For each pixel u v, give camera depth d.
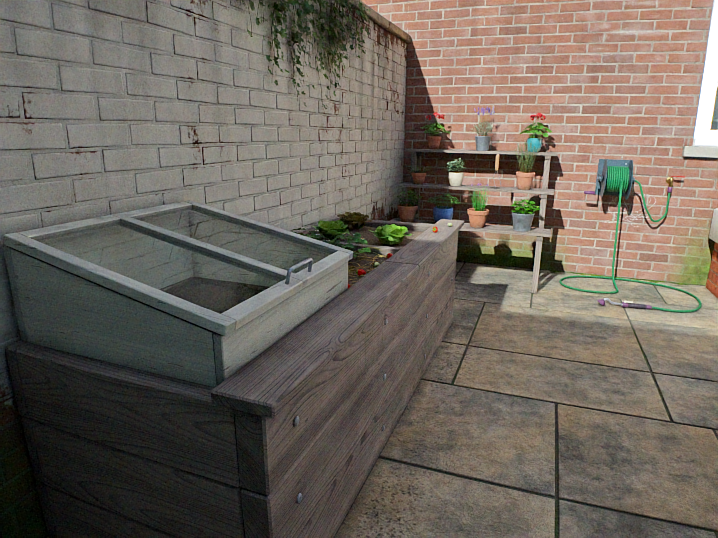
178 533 1.081
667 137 3.558
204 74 1.755
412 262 1.854
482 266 4.210
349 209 3.231
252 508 0.974
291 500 1.049
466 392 2.133
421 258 1.915
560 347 2.595
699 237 3.647
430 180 4.283
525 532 1.364
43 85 1.191
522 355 2.501
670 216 3.684
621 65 3.547
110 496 1.141
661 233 3.733
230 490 0.984
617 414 1.958
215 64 1.811
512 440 1.791
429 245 2.143
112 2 1.349
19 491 1.235
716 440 1.773
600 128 3.705
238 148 2.005
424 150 3.976
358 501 1.485
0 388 1.168
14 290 1.144
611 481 1.567
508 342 2.658
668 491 1.514
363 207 3.476
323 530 1.255
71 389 1.090
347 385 1.312
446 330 2.765
